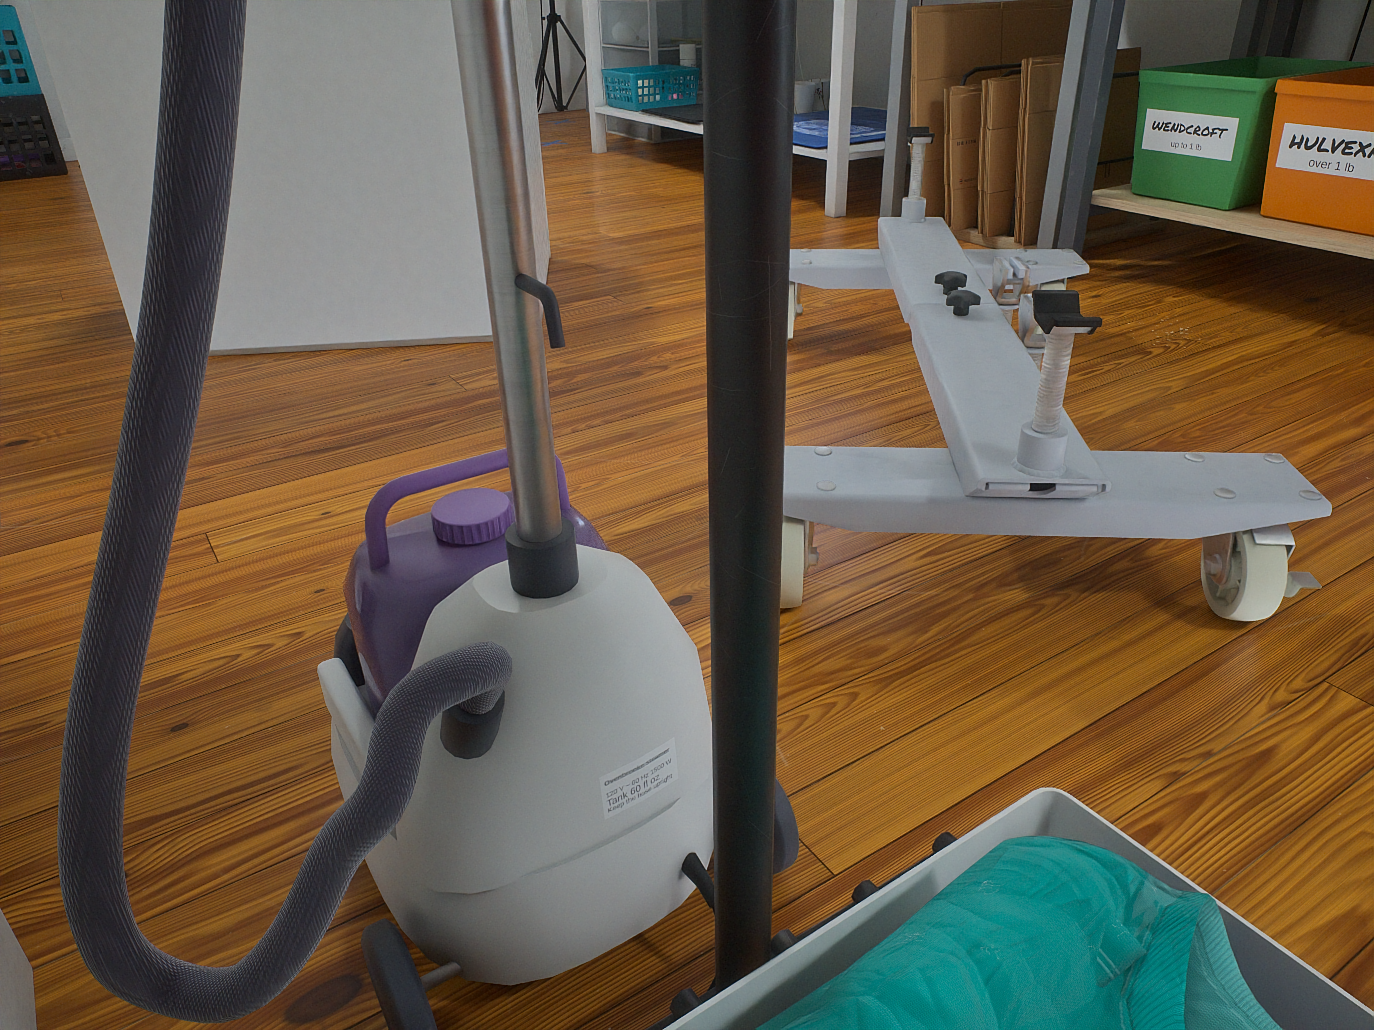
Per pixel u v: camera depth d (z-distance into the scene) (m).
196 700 0.995
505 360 0.526
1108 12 1.963
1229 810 0.839
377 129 1.724
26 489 1.415
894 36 2.501
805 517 1.044
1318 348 1.805
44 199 3.275
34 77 3.508
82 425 1.613
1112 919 0.454
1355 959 0.713
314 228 1.794
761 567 0.380
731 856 0.458
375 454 1.493
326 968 0.724
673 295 2.178
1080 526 1.024
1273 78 1.853
